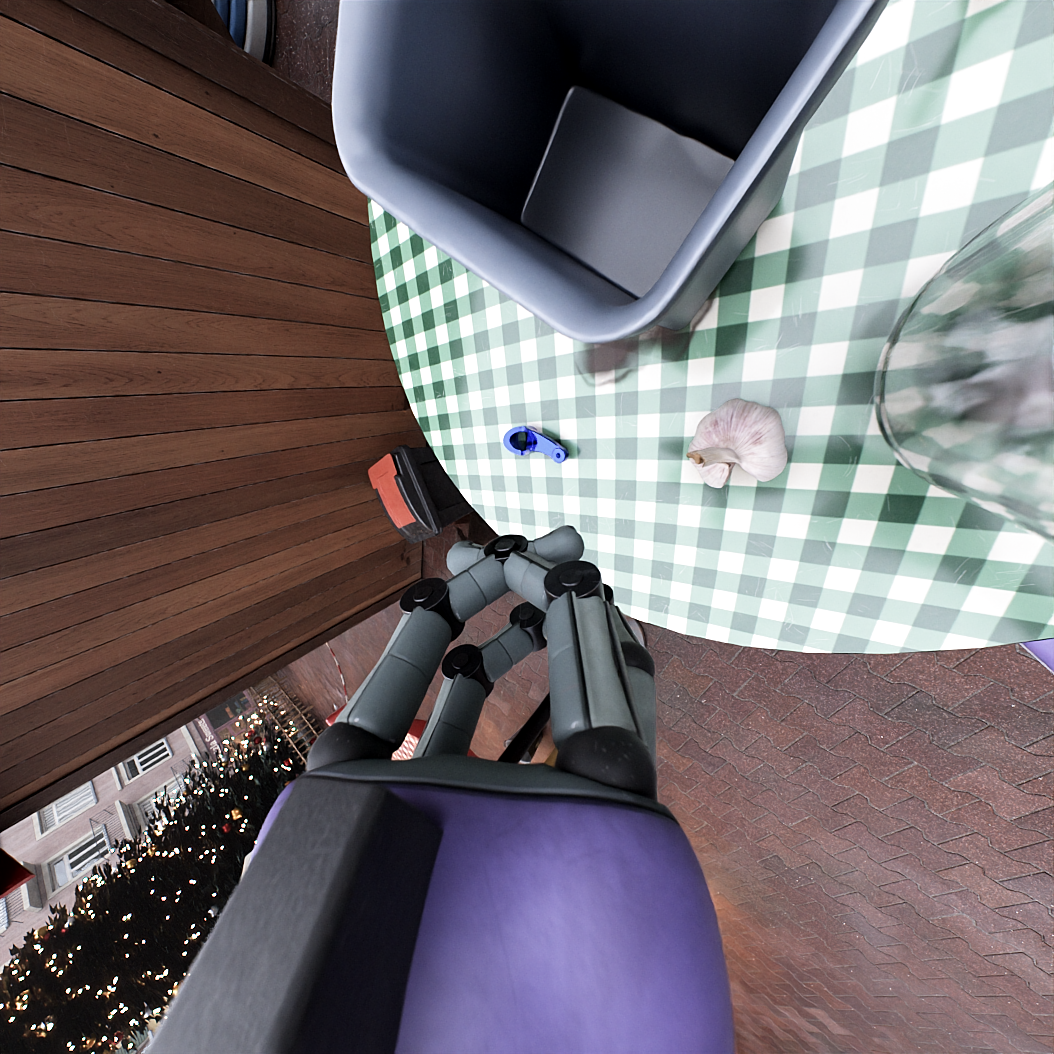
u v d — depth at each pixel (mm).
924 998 1351
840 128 140
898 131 131
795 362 184
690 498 249
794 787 1367
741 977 2117
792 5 87
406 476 1393
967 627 179
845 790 1240
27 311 655
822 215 155
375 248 332
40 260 638
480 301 287
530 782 52
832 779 1256
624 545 297
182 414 970
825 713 1185
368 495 1739
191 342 911
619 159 190
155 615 1145
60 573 887
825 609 221
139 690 1200
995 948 1103
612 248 212
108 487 899
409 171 159
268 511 1339
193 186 766
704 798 1696
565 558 120
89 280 706
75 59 557
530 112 186
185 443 1009
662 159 179
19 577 819
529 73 171
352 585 1934
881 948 1392
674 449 243
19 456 735
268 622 1567
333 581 1801
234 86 728
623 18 124
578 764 55
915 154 131
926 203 135
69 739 1066
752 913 1811
